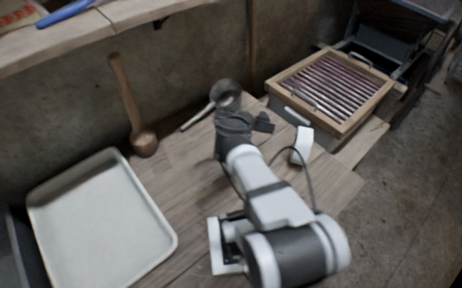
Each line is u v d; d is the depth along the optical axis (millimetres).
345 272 1239
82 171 764
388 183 1597
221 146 420
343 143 1091
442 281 1124
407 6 927
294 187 730
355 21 1307
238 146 379
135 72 748
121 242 624
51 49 349
